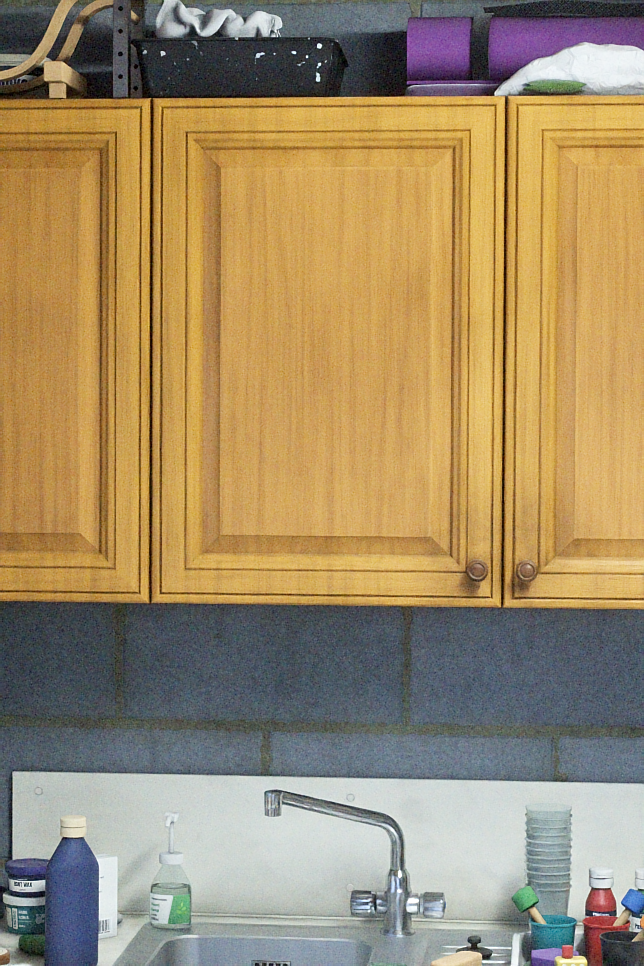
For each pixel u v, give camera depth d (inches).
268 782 143.95
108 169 131.36
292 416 130.93
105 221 131.62
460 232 129.72
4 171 131.96
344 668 143.74
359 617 143.55
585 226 129.06
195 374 131.44
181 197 130.98
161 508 131.77
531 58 134.24
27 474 132.45
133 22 135.84
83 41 143.88
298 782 143.78
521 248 129.33
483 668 142.95
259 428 131.13
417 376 130.21
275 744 144.31
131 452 131.75
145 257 131.38
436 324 130.13
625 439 129.27
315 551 131.41
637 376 129.08
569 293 129.44
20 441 132.42
